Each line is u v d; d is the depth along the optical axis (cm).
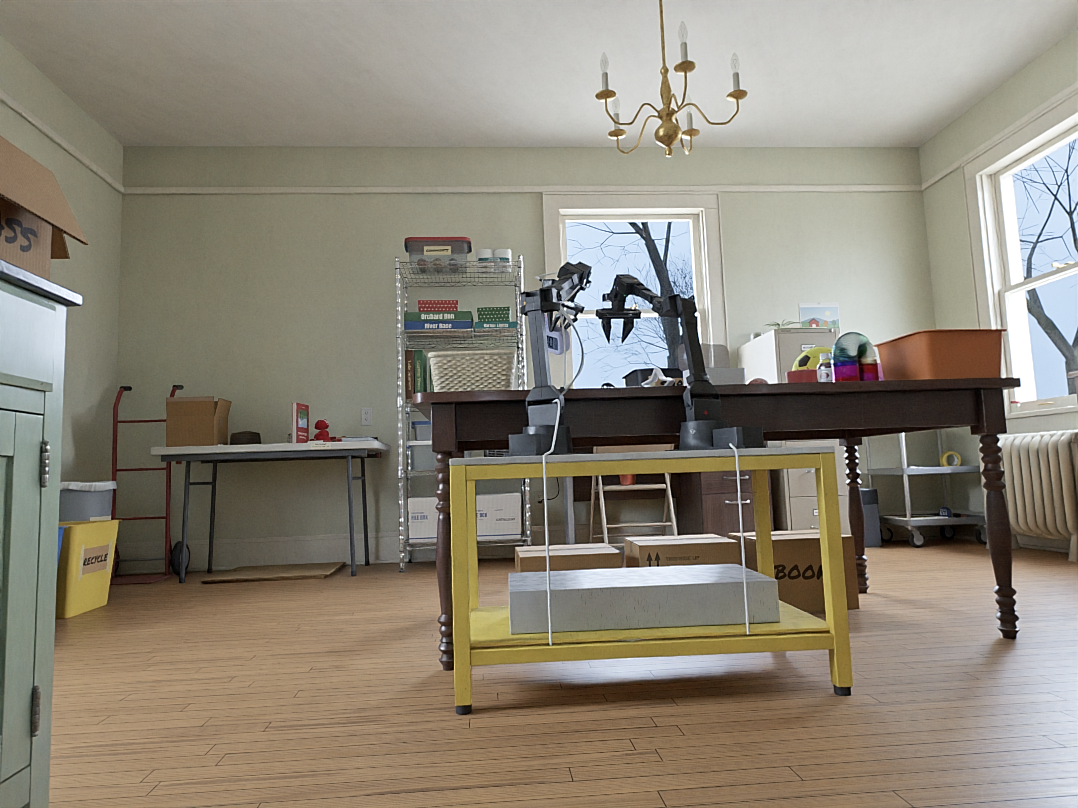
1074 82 365.1
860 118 453.9
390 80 391.9
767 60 385.3
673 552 248.4
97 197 423.9
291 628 252.4
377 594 320.5
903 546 432.0
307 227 459.9
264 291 453.5
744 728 140.7
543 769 124.5
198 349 446.5
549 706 158.1
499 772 123.9
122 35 344.9
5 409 97.7
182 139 450.4
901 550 413.0
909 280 487.2
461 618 156.4
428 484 448.2
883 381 201.8
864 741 132.0
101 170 424.6
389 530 443.4
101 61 365.3
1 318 94.4
